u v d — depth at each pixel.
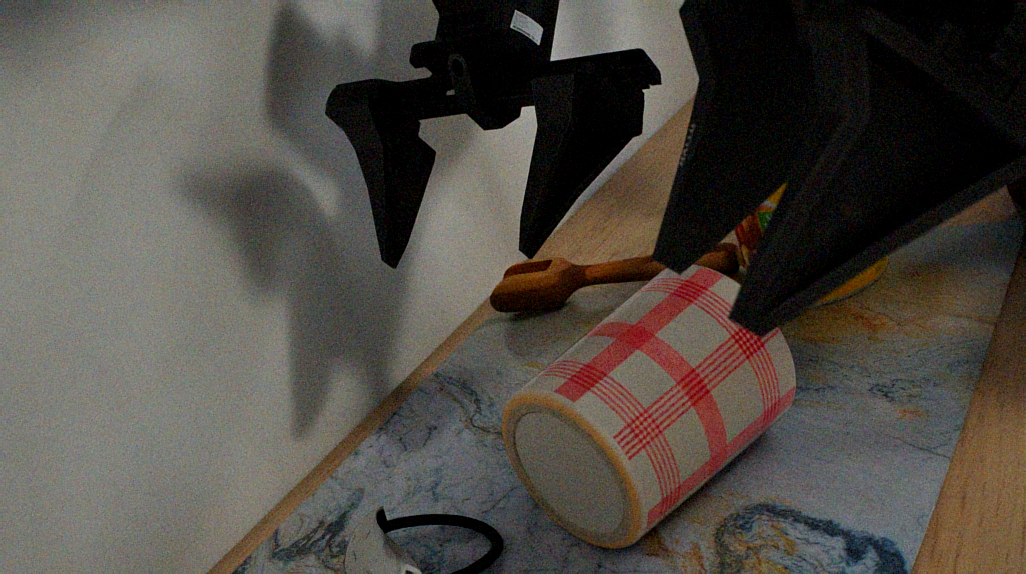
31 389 0.550
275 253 0.688
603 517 0.514
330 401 0.713
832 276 0.319
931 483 0.492
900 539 0.467
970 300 0.618
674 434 0.499
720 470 0.533
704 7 0.393
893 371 0.582
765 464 0.547
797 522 0.500
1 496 0.530
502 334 0.771
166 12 0.636
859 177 0.316
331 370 0.717
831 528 0.488
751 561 0.487
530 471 0.537
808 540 0.486
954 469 0.498
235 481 0.648
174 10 0.641
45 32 0.572
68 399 0.566
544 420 0.509
